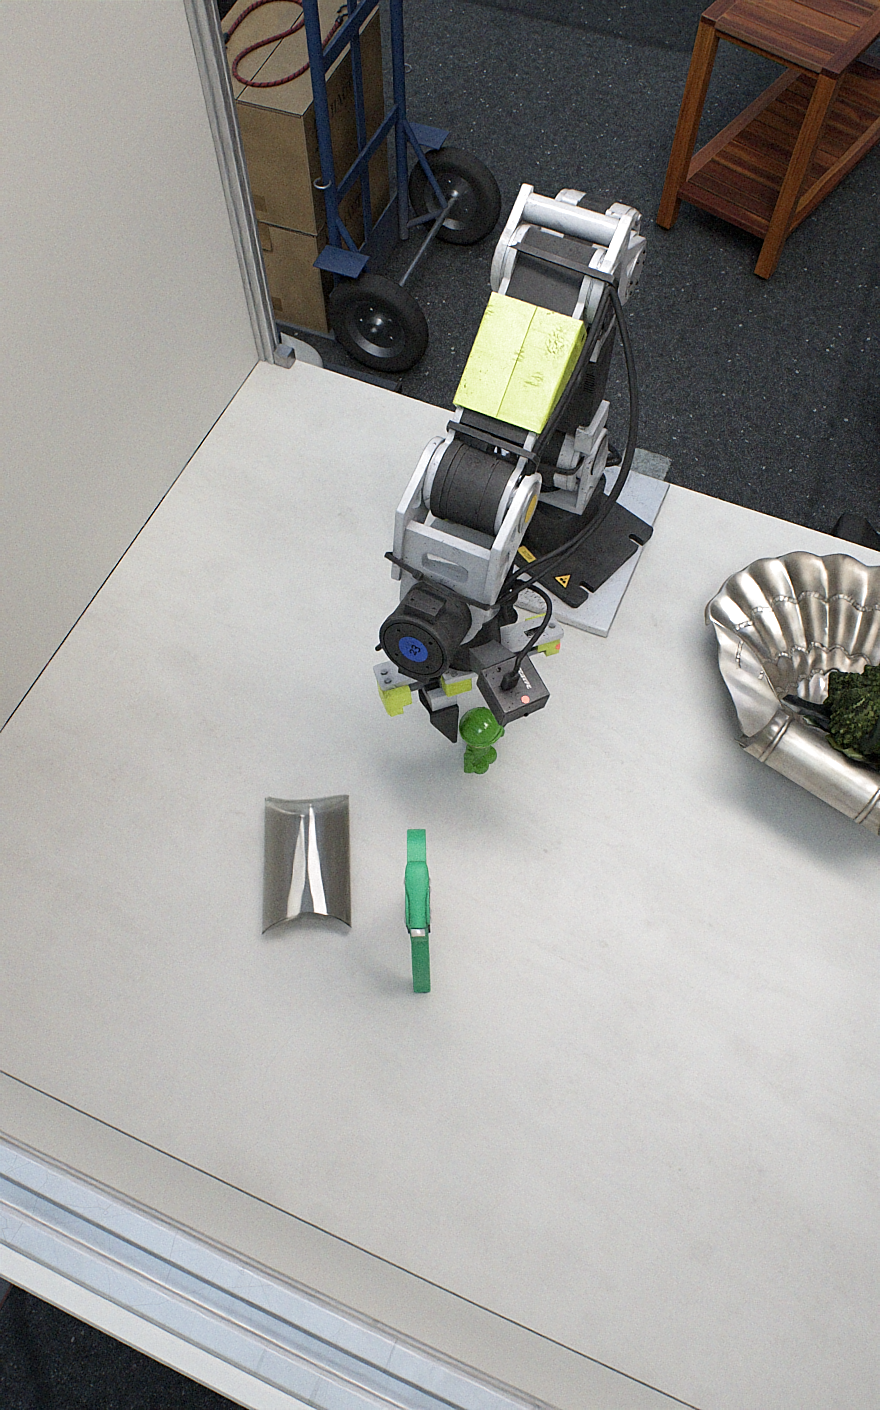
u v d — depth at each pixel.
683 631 0.979
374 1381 0.223
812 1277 0.734
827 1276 0.734
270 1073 0.793
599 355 0.764
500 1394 0.219
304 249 1.975
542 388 0.652
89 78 0.728
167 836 0.880
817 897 0.862
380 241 2.192
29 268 0.741
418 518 0.699
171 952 0.835
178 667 0.956
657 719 0.936
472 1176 0.762
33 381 0.792
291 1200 0.753
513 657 0.748
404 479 1.060
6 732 0.923
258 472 1.061
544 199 0.641
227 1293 0.227
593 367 0.769
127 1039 0.804
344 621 0.981
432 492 0.671
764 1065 0.800
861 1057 0.804
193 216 0.912
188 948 0.836
